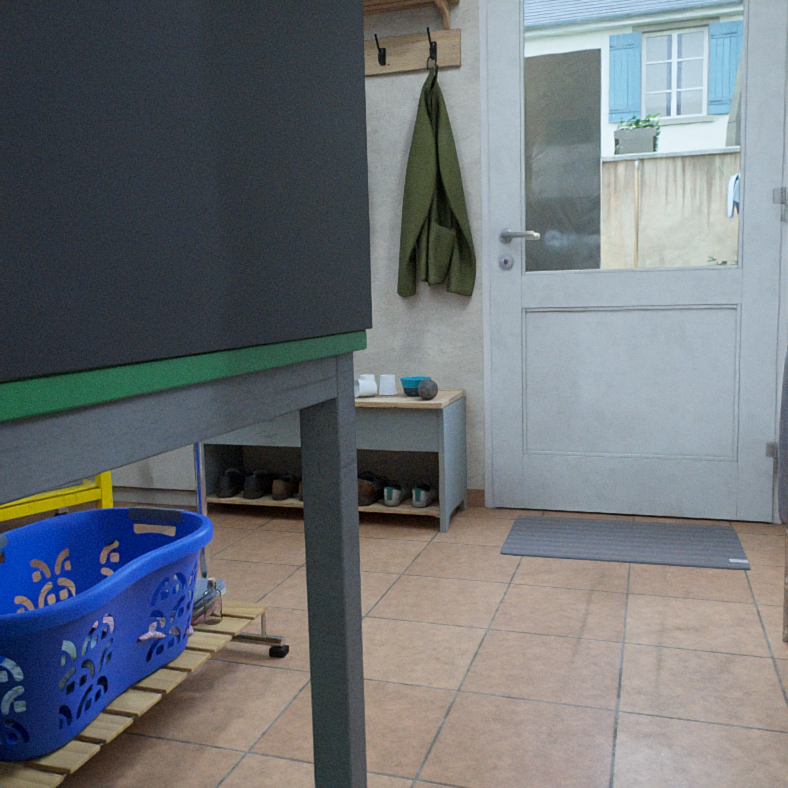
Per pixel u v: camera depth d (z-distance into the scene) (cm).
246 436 306.7
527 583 235.9
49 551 170.3
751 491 287.8
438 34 300.6
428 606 220.7
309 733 158.6
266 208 56.6
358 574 77.8
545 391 306.7
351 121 70.4
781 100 269.8
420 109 297.1
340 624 75.3
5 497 37.4
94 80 40.1
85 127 39.6
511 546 268.4
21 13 35.7
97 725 138.8
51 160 37.5
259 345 57.3
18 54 35.6
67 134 38.5
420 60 303.8
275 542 281.3
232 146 52.3
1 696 123.7
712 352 287.2
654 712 162.9
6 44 35.0
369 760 148.9
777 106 270.4
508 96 296.2
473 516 307.0
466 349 314.3
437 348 317.7
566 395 304.5
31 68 36.3
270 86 56.8
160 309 45.4
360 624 78.5
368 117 314.6
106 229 41.1
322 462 73.9
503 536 281.2
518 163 298.1
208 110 49.6
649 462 297.2
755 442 285.4
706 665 182.4
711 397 289.2
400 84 309.3
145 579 148.4
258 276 55.7
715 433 290.2
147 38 44.0
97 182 40.5
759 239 277.0
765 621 205.1
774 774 141.4
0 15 34.6
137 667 151.5
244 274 53.9
